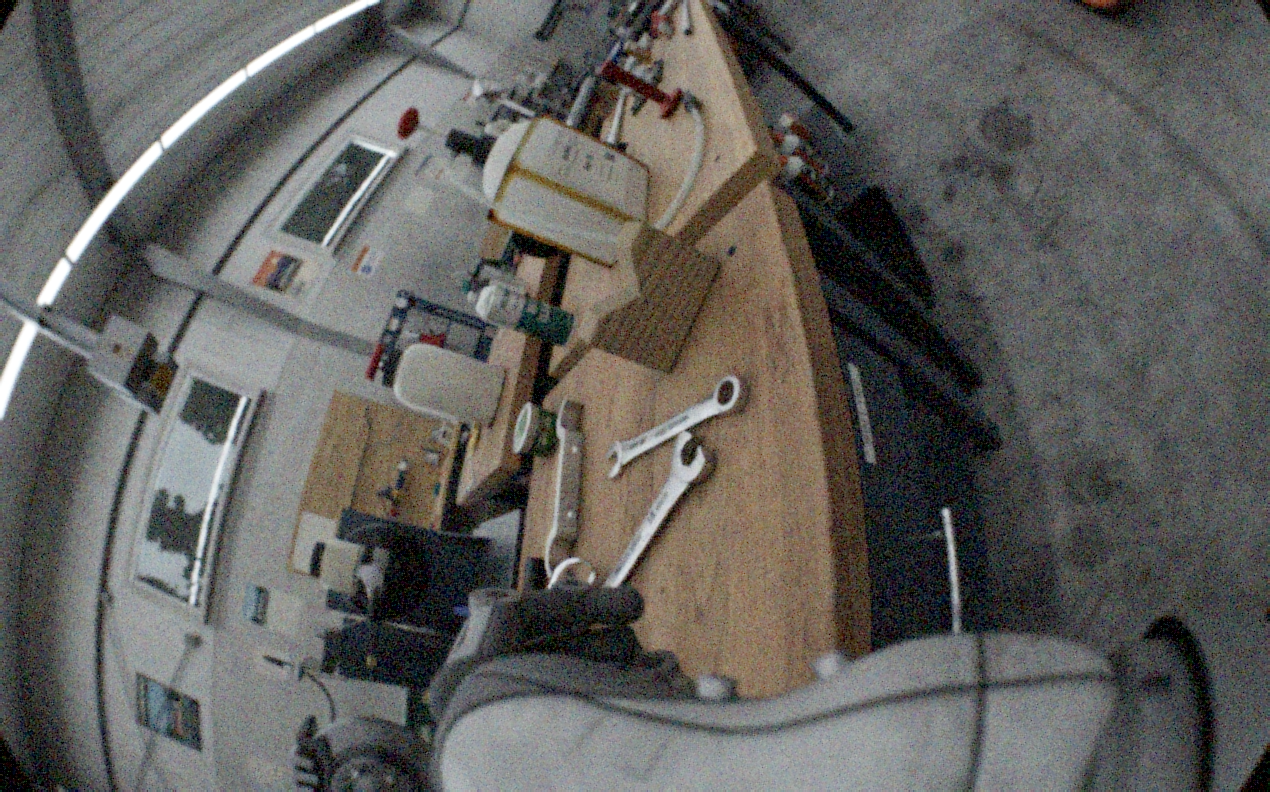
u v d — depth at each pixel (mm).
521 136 476
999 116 743
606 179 517
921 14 1001
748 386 265
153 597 1261
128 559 1217
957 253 866
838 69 1443
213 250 2325
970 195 839
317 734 457
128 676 822
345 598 662
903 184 1063
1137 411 400
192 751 896
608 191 508
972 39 798
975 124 822
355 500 2497
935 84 958
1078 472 497
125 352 298
